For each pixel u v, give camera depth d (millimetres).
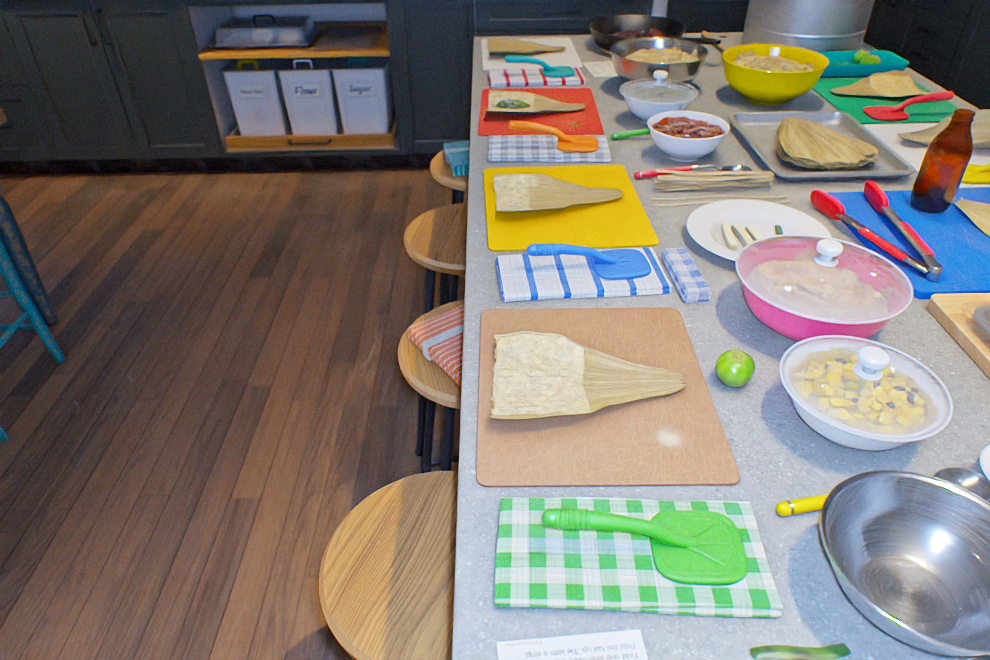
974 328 839
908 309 907
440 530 989
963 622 548
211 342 2417
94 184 3485
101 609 1601
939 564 587
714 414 747
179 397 2188
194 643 1532
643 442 715
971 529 579
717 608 563
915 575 585
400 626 868
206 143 3441
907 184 1212
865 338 802
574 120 1474
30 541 1755
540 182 1206
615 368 807
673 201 1169
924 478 596
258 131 3518
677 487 672
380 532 984
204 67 3284
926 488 595
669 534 588
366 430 2062
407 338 1351
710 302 925
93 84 3268
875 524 606
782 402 767
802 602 572
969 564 574
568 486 673
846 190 1195
